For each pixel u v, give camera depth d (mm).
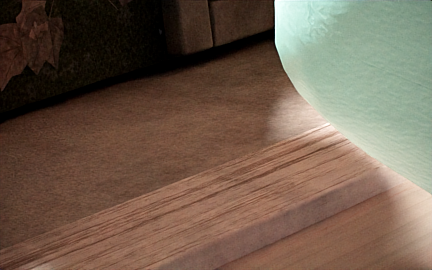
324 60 51
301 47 51
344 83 52
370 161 862
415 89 50
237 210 809
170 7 1397
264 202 815
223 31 1426
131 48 1402
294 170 877
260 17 1459
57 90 1346
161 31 1421
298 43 51
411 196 832
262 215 789
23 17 1309
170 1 1394
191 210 828
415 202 821
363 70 50
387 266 731
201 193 864
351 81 51
